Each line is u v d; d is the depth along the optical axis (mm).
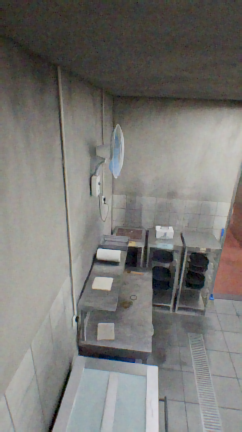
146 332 1984
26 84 847
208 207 3015
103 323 2034
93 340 1894
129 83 1577
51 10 502
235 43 666
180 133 2699
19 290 913
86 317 2028
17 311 910
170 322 3112
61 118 1164
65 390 1654
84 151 1654
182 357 2663
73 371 1639
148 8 474
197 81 1370
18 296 909
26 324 993
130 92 2177
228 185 2875
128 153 2855
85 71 1203
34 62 890
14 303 883
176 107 2596
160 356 2664
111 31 613
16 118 802
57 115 1141
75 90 1369
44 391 1257
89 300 1745
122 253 2358
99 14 512
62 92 1180
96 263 2182
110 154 1784
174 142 2745
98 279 1950
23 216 899
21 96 821
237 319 3204
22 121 840
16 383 948
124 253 2359
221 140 2680
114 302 1736
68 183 1375
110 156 1780
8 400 896
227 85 1477
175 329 3012
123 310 2198
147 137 2756
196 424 2085
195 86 1586
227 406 2225
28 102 870
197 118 2617
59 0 456
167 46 721
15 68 774
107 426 1357
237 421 2118
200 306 3222
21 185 867
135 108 2647
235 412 2182
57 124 1149
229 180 2849
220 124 2615
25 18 551
